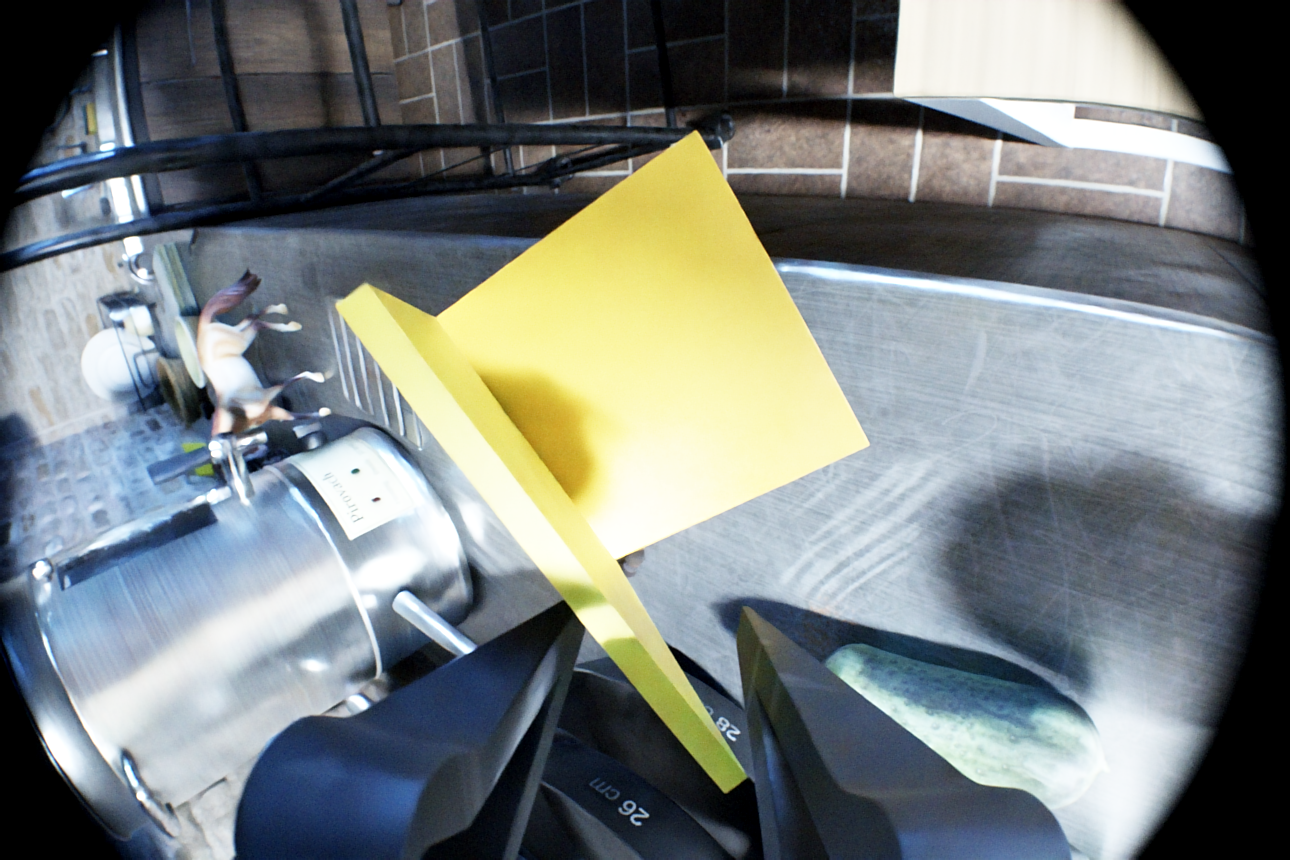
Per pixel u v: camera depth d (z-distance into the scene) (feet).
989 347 0.742
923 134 3.092
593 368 0.563
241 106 4.499
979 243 1.565
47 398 5.249
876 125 3.237
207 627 1.446
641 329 0.538
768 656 0.332
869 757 0.241
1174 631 0.686
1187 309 0.903
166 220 2.723
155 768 1.320
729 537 1.182
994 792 0.192
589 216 0.503
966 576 0.876
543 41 4.552
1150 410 0.635
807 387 0.535
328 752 0.190
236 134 1.700
